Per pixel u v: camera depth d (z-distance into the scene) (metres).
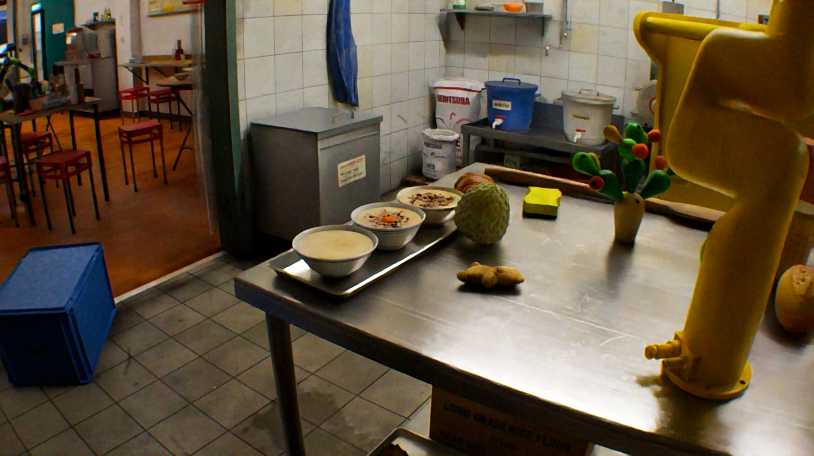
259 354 1.983
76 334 1.678
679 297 0.751
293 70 2.769
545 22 3.449
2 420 1.440
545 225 1.021
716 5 2.715
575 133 3.107
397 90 3.568
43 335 1.615
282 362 0.873
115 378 1.768
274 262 0.831
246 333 2.113
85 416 1.551
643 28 2.081
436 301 0.759
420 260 0.881
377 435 1.596
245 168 2.661
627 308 0.729
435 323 0.706
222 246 2.828
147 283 2.466
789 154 0.423
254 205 2.767
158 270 2.599
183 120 6.158
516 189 1.220
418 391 1.802
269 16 2.537
